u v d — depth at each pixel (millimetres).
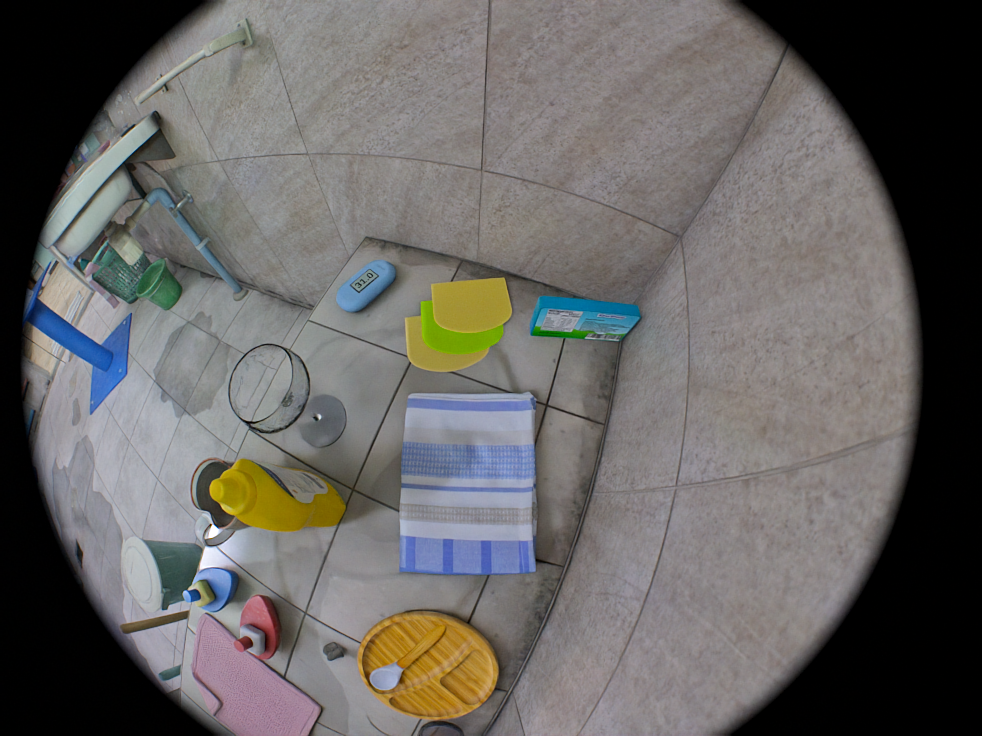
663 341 309
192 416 821
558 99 230
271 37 188
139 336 955
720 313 204
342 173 412
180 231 785
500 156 319
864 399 57
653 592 159
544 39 175
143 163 377
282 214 551
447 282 484
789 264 122
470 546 321
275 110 306
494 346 446
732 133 172
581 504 357
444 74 237
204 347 934
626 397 372
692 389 223
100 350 799
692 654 90
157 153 355
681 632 110
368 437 388
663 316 325
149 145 321
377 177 405
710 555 126
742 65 107
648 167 257
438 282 491
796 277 115
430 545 322
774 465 107
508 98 247
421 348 439
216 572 265
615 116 223
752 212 165
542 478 371
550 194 345
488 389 419
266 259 770
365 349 440
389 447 384
